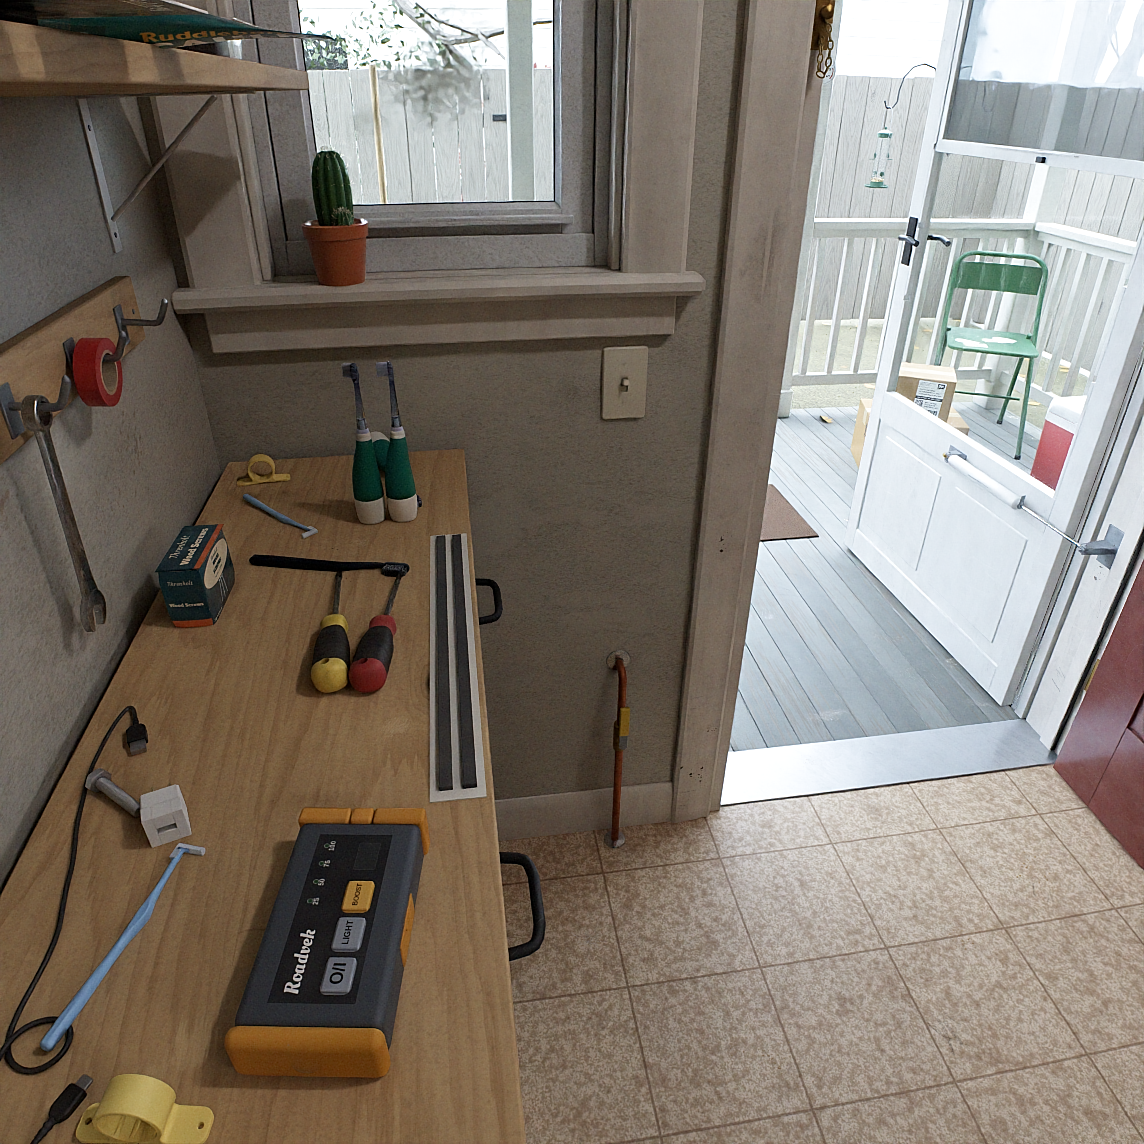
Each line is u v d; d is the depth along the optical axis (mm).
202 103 939
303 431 1185
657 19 963
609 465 1287
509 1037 458
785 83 1020
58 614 687
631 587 1417
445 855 570
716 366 1210
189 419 1070
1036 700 1964
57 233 725
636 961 1451
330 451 1207
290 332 1092
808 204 3369
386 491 991
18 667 618
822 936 1493
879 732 1975
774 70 1009
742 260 1129
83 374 686
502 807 1640
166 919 521
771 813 1753
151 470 924
